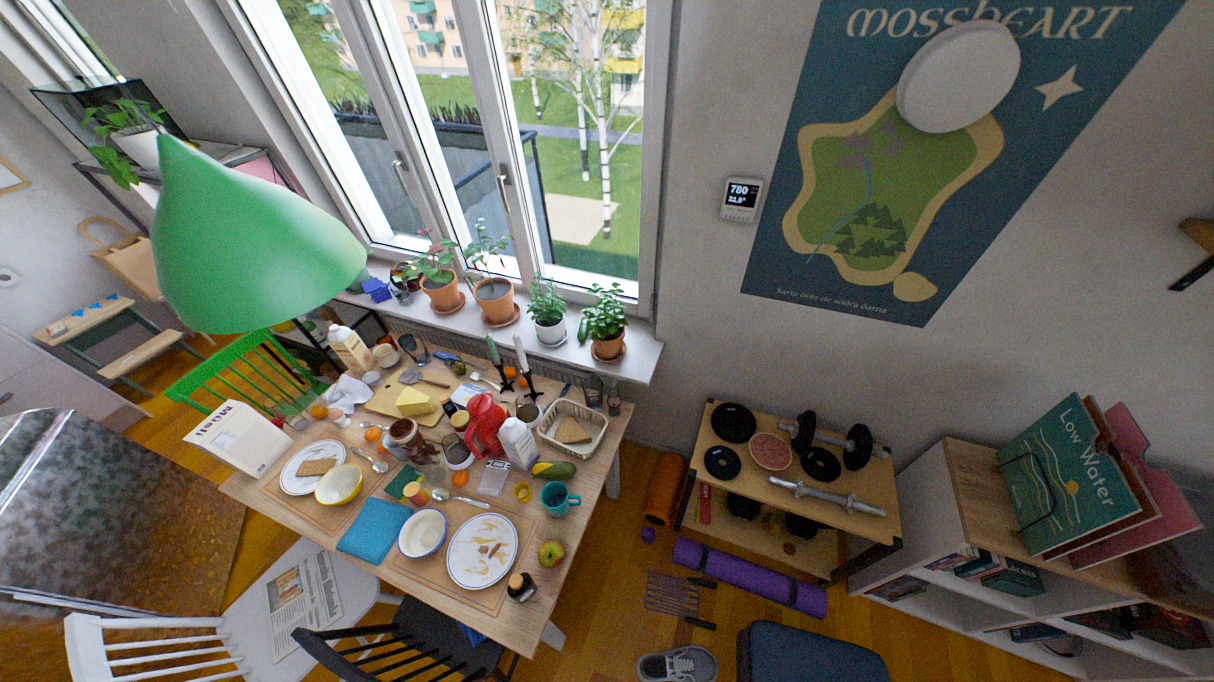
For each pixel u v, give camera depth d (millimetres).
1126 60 608
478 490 1188
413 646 1113
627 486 1942
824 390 1335
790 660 1260
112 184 2302
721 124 882
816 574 1521
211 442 1108
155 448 2217
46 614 1105
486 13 986
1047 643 1402
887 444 1405
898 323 1060
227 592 1685
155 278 2467
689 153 952
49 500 1184
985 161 756
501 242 1328
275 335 2020
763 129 858
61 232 2244
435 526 1115
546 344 1465
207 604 1564
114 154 1220
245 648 1179
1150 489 821
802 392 1381
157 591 1400
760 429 1442
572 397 1435
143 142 1263
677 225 1102
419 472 1215
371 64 1186
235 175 644
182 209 598
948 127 694
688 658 1409
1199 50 577
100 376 2527
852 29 697
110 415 2244
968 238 857
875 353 1154
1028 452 1048
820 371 1282
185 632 1454
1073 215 764
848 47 715
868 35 695
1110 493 812
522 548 1074
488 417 1144
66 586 1161
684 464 1912
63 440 1266
